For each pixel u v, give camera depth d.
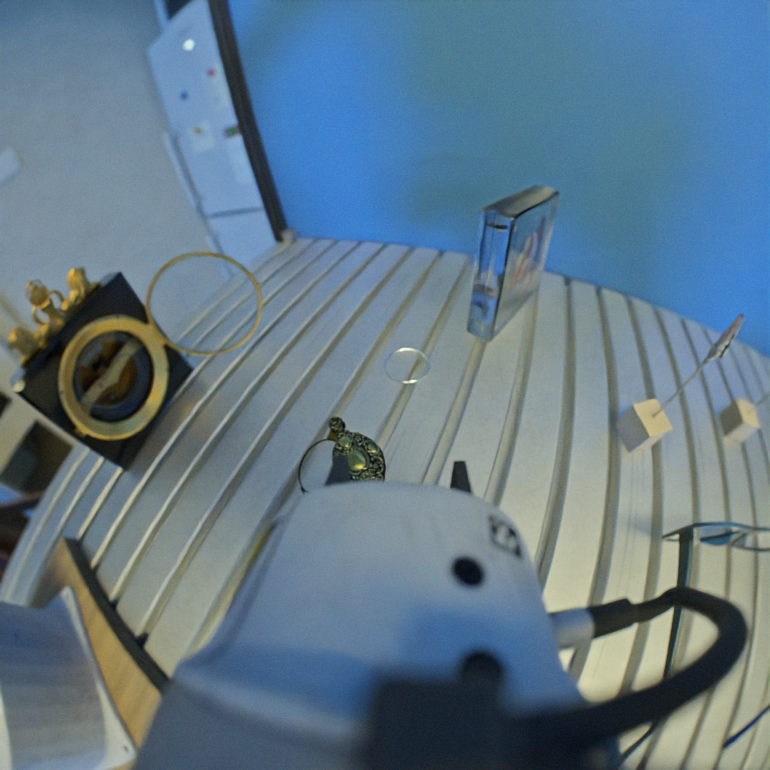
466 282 0.281
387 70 0.184
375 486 0.065
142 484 0.169
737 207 0.115
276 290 0.312
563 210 0.228
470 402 0.191
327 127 0.254
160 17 0.310
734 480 0.112
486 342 0.225
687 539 0.078
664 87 0.091
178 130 0.662
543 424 0.173
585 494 0.139
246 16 0.145
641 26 0.061
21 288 0.415
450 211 0.287
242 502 0.159
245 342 0.257
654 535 0.117
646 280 0.227
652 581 0.099
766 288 0.134
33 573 0.101
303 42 0.172
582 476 0.147
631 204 0.185
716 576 0.080
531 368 0.203
